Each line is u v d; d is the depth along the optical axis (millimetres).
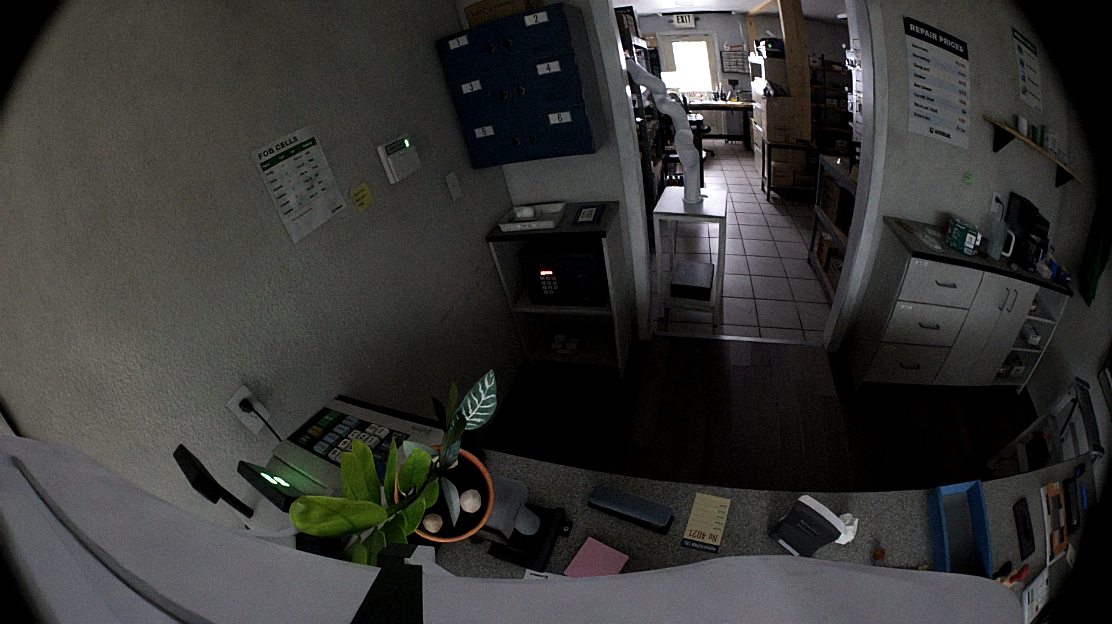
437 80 1228
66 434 242
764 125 3047
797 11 2072
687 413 1742
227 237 632
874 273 1319
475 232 1611
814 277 2275
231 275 656
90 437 304
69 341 271
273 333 781
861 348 1470
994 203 697
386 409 761
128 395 412
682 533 525
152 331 473
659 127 3385
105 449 337
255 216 695
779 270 2432
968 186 776
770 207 3252
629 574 61
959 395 1149
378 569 54
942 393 1225
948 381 1144
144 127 356
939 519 307
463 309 1574
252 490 560
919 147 856
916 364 1209
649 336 2177
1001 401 923
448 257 1449
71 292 271
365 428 677
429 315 1369
